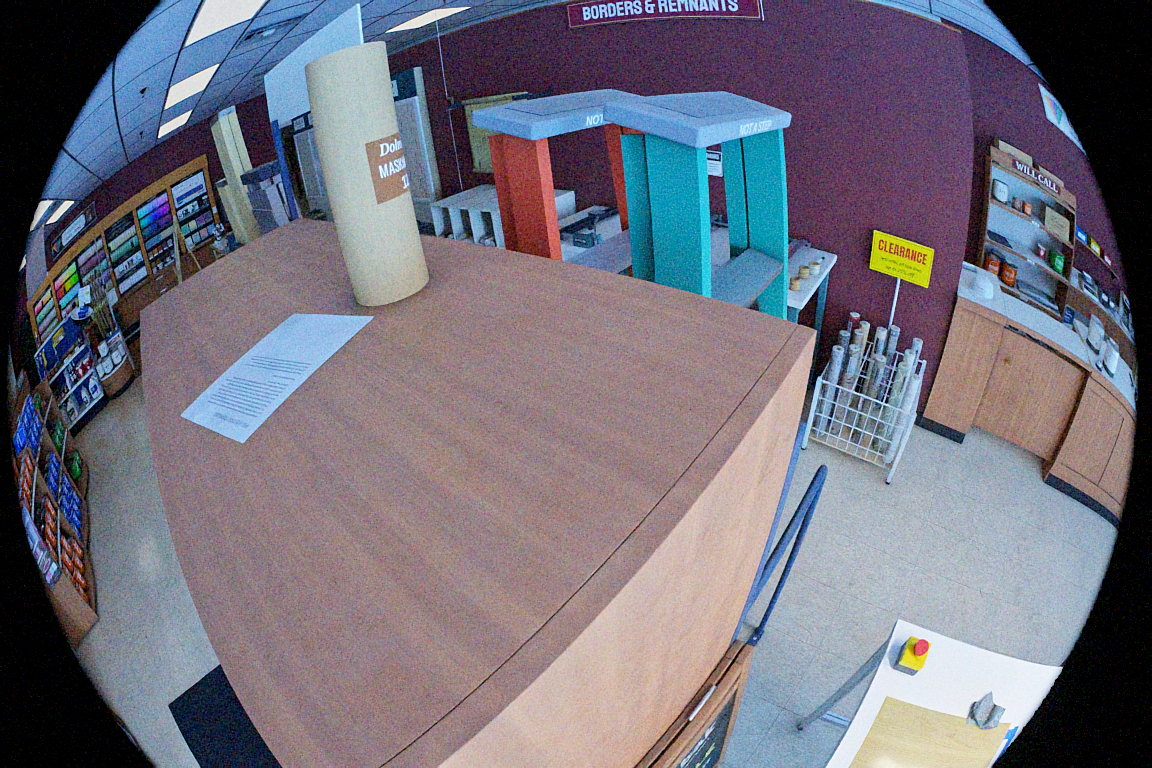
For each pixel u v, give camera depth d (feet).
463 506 0.947
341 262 2.275
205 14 4.065
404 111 13.030
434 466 1.045
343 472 1.050
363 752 0.531
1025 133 6.744
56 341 9.939
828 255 7.904
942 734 1.817
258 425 1.227
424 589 0.793
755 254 2.981
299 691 0.609
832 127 6.653
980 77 6.984
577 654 0.725
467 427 1.141
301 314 1.814
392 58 12.475
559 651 0.685
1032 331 5.346
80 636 4.142
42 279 6.258
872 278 7.654
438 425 1.156
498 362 1.348
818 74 6.211
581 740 0.987
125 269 16.759
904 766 1.759
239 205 5.147
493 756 0.642
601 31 8.265
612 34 8.173
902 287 7.292
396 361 1.415
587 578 0.792
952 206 5.806
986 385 6.804
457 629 0.726
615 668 0.920
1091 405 4.507
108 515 7.917
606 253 3.176
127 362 13.611
